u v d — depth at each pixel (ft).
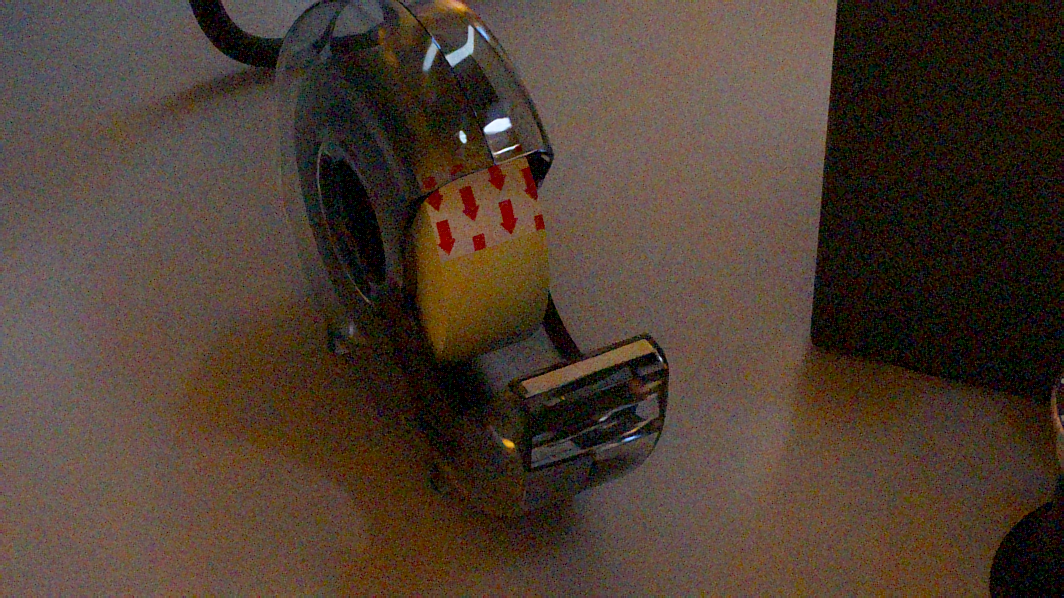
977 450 1.783
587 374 1.600
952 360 1.815
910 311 1.804
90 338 1.854
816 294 1.823
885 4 1.679
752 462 1.775
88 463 1.772
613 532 1.732
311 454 1.778
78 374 1.829
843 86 1.722
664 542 1.726
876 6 1.682
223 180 1.969
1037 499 1.753
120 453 1.778
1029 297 1.766
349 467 1.770
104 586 1.698
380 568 1.710
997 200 1.732
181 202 1.952
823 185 1.772
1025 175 1.715
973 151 1.718
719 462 1.775
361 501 1.749
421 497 1.752
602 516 1.741
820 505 1.749
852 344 1.835
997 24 1.661
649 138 2.003
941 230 1.759
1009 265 1.757
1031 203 1.725
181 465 1.771
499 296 1.688
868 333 1.825
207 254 1.913
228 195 1.957
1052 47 1.658
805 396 1.817
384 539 1.727
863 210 1.771
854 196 1.767
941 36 1.679
